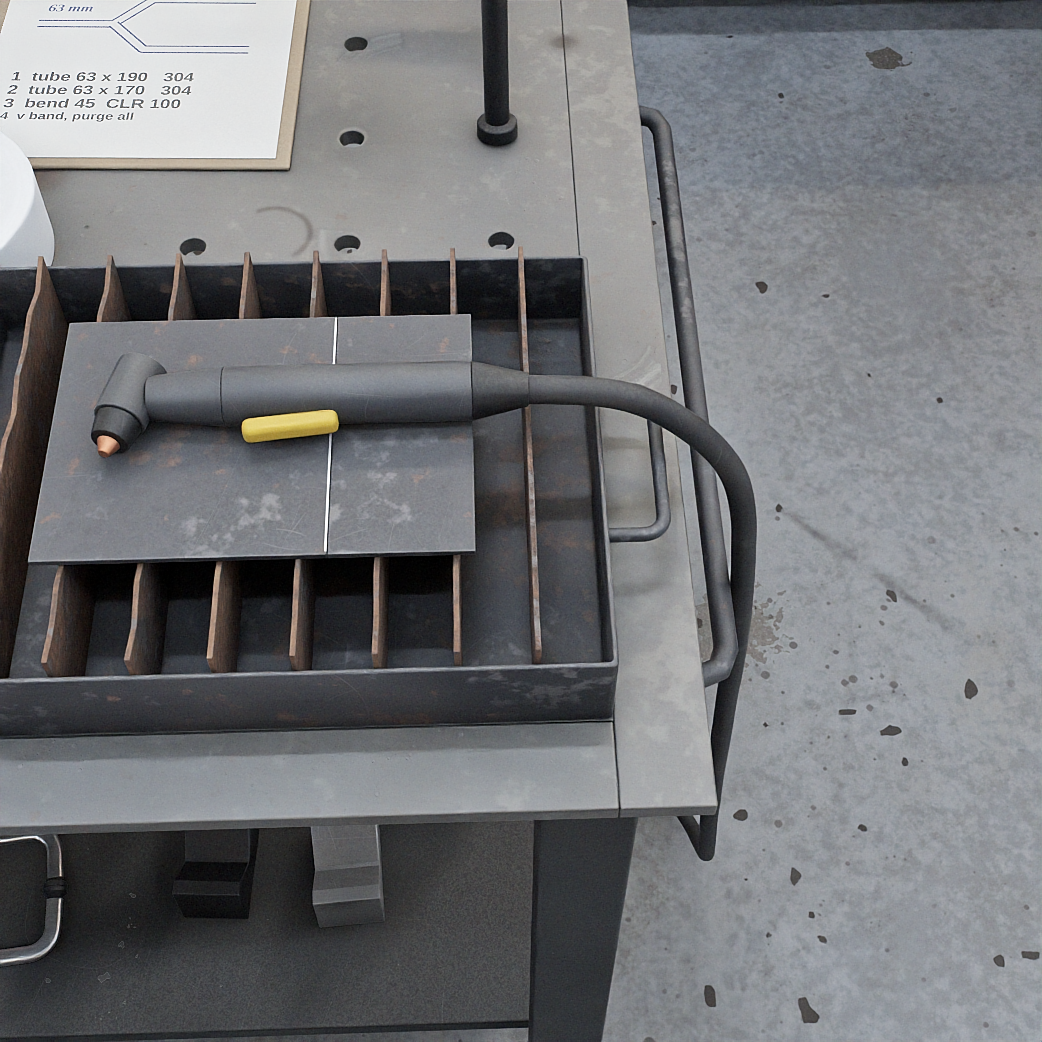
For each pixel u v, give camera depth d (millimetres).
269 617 842
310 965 1403
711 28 2499
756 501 1970
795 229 2244
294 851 1465
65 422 828
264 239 1008
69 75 1091
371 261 919
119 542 785
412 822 789
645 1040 1586
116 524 791
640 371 947
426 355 856
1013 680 1825
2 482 817
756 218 2256
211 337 863
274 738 805
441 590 852
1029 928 1655
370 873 1409
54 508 797
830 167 2317
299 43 1114
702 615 1873
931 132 2362
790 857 1699
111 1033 1368
